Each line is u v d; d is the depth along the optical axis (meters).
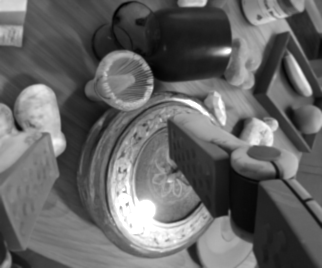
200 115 0.075
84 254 0.320
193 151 0.057
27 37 0.274
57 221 0.300
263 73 0.519
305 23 2.198
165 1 0.380
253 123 0.470
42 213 0.290
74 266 0.312
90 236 0.325
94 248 0.328
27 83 0.277
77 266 0.315
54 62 0.293
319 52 2.348
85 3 0.310
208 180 0.050
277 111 0.516
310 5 2.166
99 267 0.333
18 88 0.272
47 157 0.067
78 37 0.308
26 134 0.066
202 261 0.413
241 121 0.492
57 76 0.296
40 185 0.060
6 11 0.204
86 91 0.308
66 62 0.301
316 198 1.509
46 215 0.293
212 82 0.443
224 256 0.466
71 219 0.310
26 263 0.401
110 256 0.342
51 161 0.071
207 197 0.052
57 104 0.297
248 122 0.476
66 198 0.306
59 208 0.302
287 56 0.544
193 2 0.365
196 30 0.282
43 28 0.283
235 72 0.422
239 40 0.428
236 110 0.482
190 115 0.073
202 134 0.058
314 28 2.328
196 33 0.282
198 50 0.288
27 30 0.273
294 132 0.556
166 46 0.282
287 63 0.547
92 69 0.319
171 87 0.392
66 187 0.306
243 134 0.467
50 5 0.286
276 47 0.534
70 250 0.310
